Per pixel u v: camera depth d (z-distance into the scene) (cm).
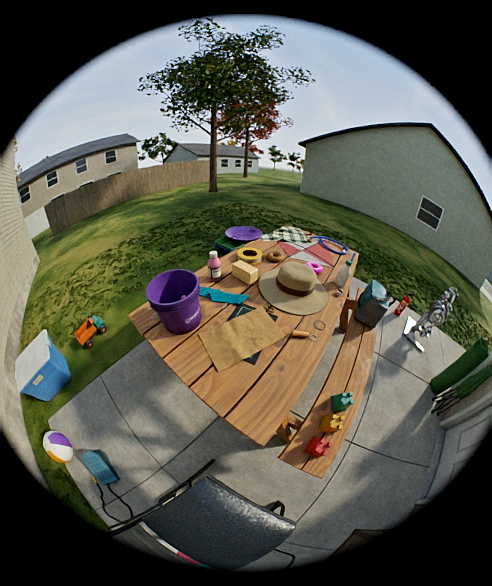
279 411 42.1
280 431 71.2
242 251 102.7
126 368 113.1
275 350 58.3
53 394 67.3
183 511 22.5
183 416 93.2
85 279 198.5
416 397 86.5
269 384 48.8
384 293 95.5
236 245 265.2
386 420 80.5
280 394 46.3
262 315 69.3
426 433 53.9
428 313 121.6
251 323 66.1
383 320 163.4
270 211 450.7
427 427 58.0
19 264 133.0
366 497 33.2
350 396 62.0
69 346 113.2
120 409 86.2
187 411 96.4
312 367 53.1
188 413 95.4
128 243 285.4
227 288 81.9
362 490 40.0
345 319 145.6
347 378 76.2
